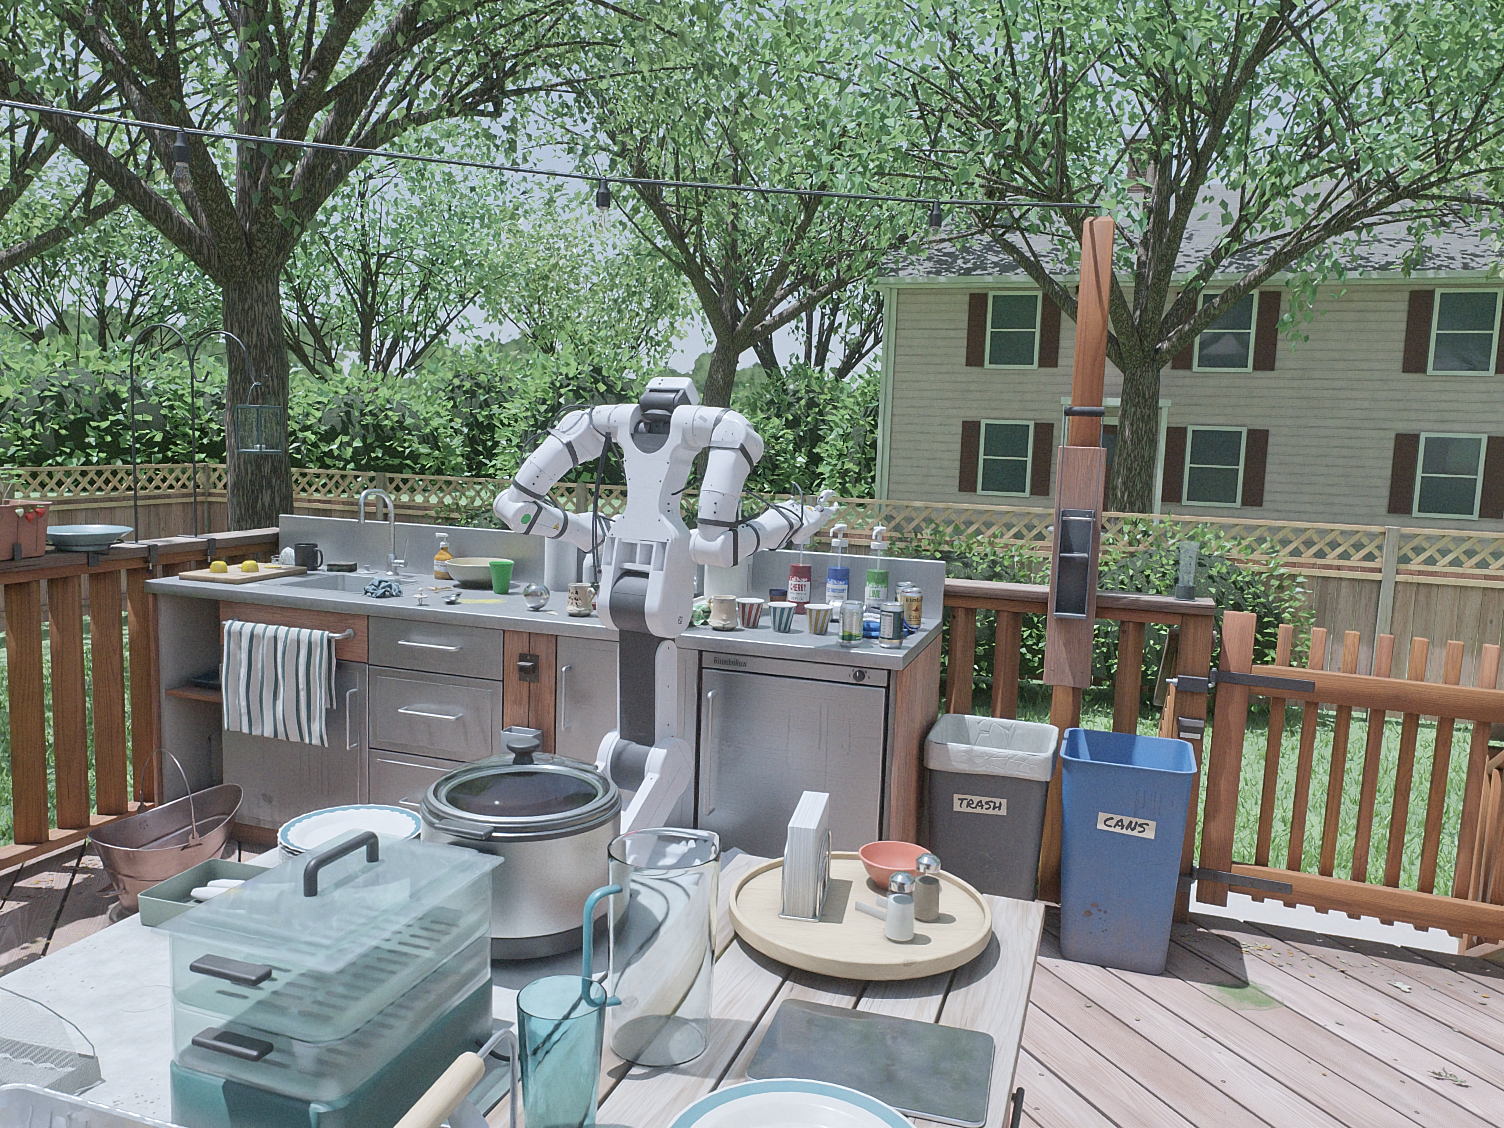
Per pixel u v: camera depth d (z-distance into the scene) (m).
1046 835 3.562
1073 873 3.138
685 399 2.777
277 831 3.790
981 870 3.225
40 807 3.543
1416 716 3.200
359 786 3.571
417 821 1.895
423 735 3.467
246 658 3.567
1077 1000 2.957
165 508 11.686
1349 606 8.629
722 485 2.589
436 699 3.438
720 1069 1.183
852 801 3.029
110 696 3.785
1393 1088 2.600
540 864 1.483
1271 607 8.516
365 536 4.212
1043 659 8.614
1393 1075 2.654
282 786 3.671
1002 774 3.145
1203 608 3.318
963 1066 1.190
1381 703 3.195
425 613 3.401
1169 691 3.813
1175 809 3.020
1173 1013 2.917
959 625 3.587
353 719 3.549
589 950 1.147
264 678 3.564
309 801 3.640
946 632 8.420
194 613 3.929
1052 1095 2.525
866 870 1.578
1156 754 3.341
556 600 3.642
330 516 11.688
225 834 3.292
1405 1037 2.835
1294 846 3.351
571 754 3.301
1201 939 3.347
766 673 3.104
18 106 2.369
